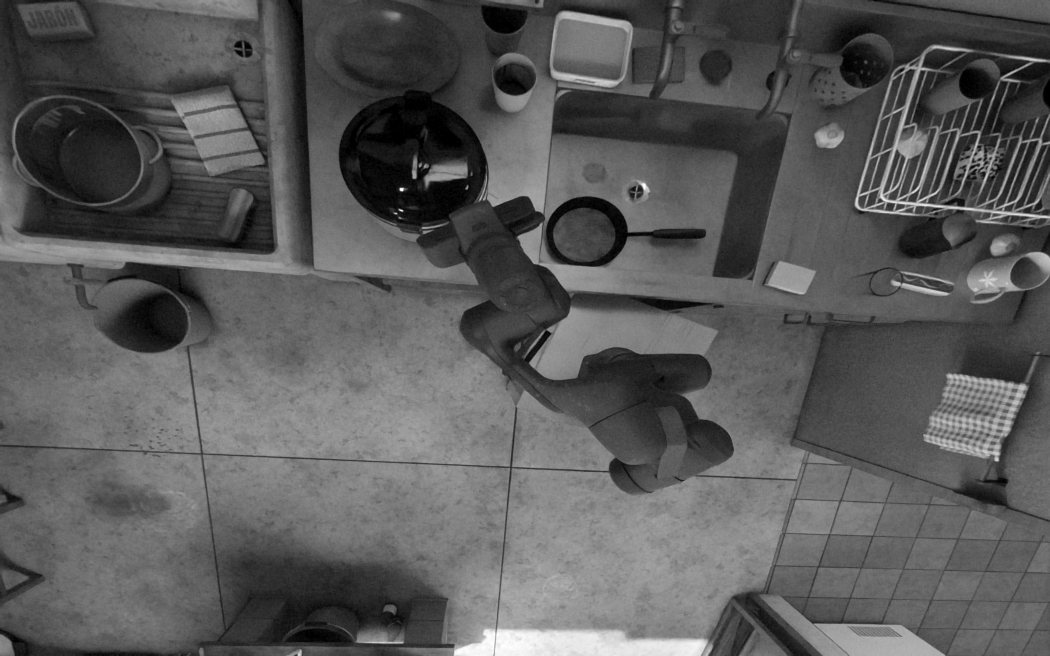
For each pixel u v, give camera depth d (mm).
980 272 1371
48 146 1206
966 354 1623
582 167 1468
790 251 1349
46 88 1201
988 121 1275
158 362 2142
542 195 1260
